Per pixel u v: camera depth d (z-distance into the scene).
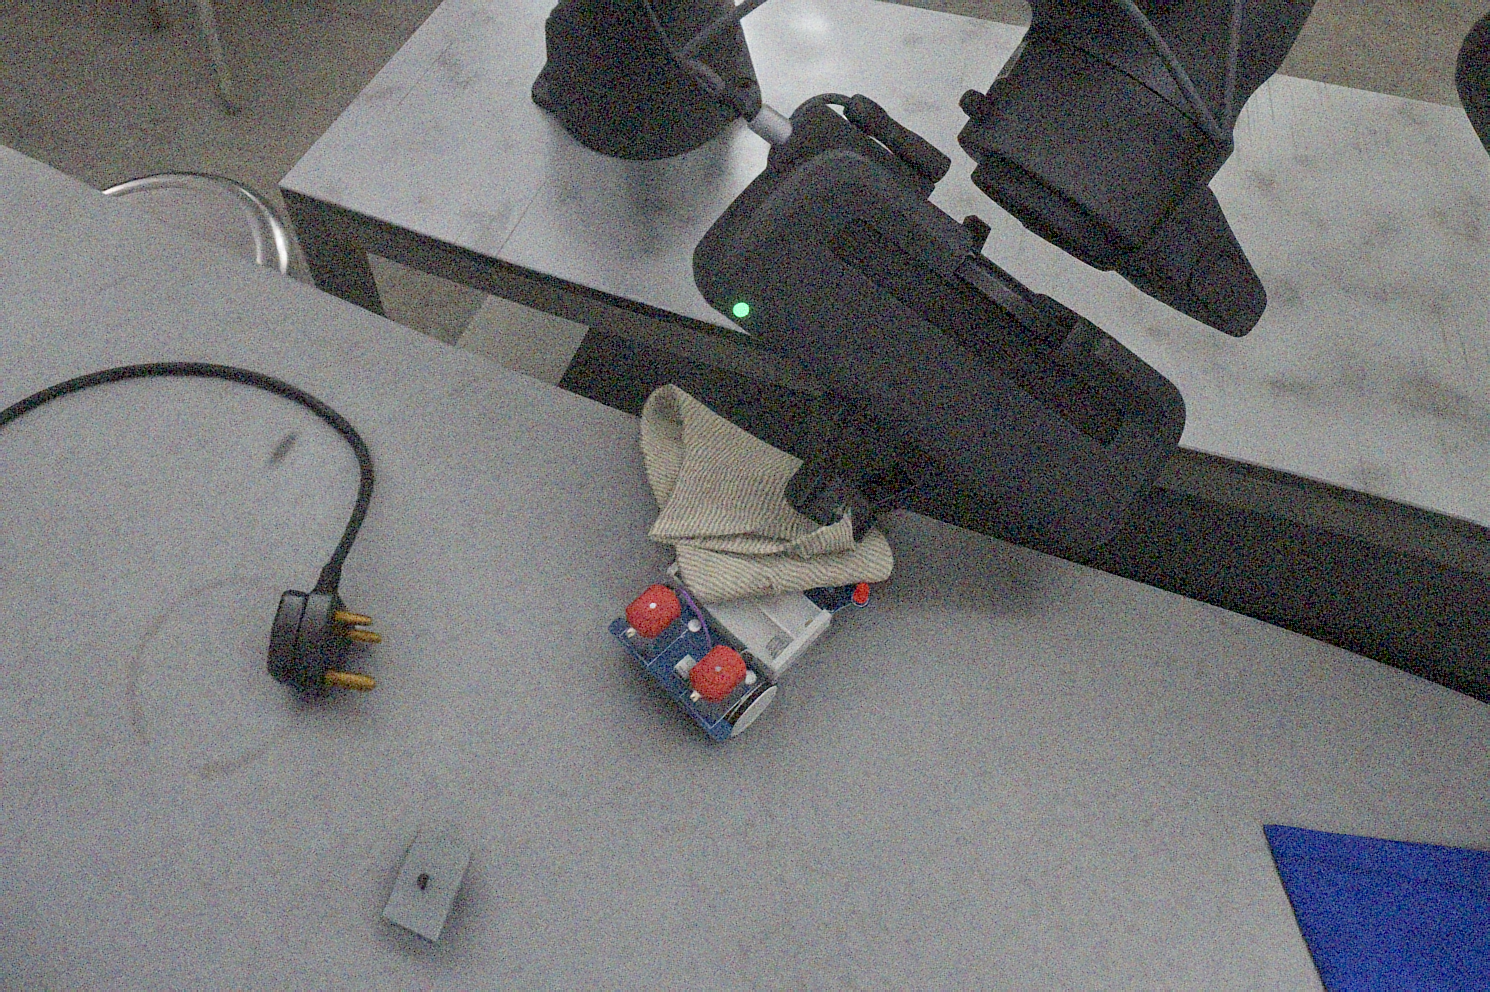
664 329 0.677
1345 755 0.299
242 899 0.311
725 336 0.648
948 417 0.340
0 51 2.137
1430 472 0.471
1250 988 0.258
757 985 0.276
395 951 0.295
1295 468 0.489
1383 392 0.514
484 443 0.468
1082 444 0.339
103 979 0.293
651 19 0.710
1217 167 0.304
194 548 0.434
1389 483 0.471
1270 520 0.719
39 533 0.444
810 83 0.824
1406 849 0.276
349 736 0.359
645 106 0.760
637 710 0.357
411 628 0.395
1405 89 1.501
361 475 0.449
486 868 0.315
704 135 0.782
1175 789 0.300
